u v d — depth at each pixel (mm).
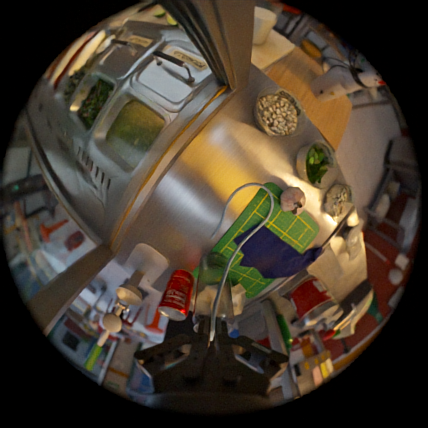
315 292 260
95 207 284
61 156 238
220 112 224
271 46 160
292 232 291
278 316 406
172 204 278
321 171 241
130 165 284
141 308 1810
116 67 176
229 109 221
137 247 305
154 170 227
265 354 63
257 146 241
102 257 242
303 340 1032
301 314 245
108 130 256
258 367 54
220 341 89
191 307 387
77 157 243
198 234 298
